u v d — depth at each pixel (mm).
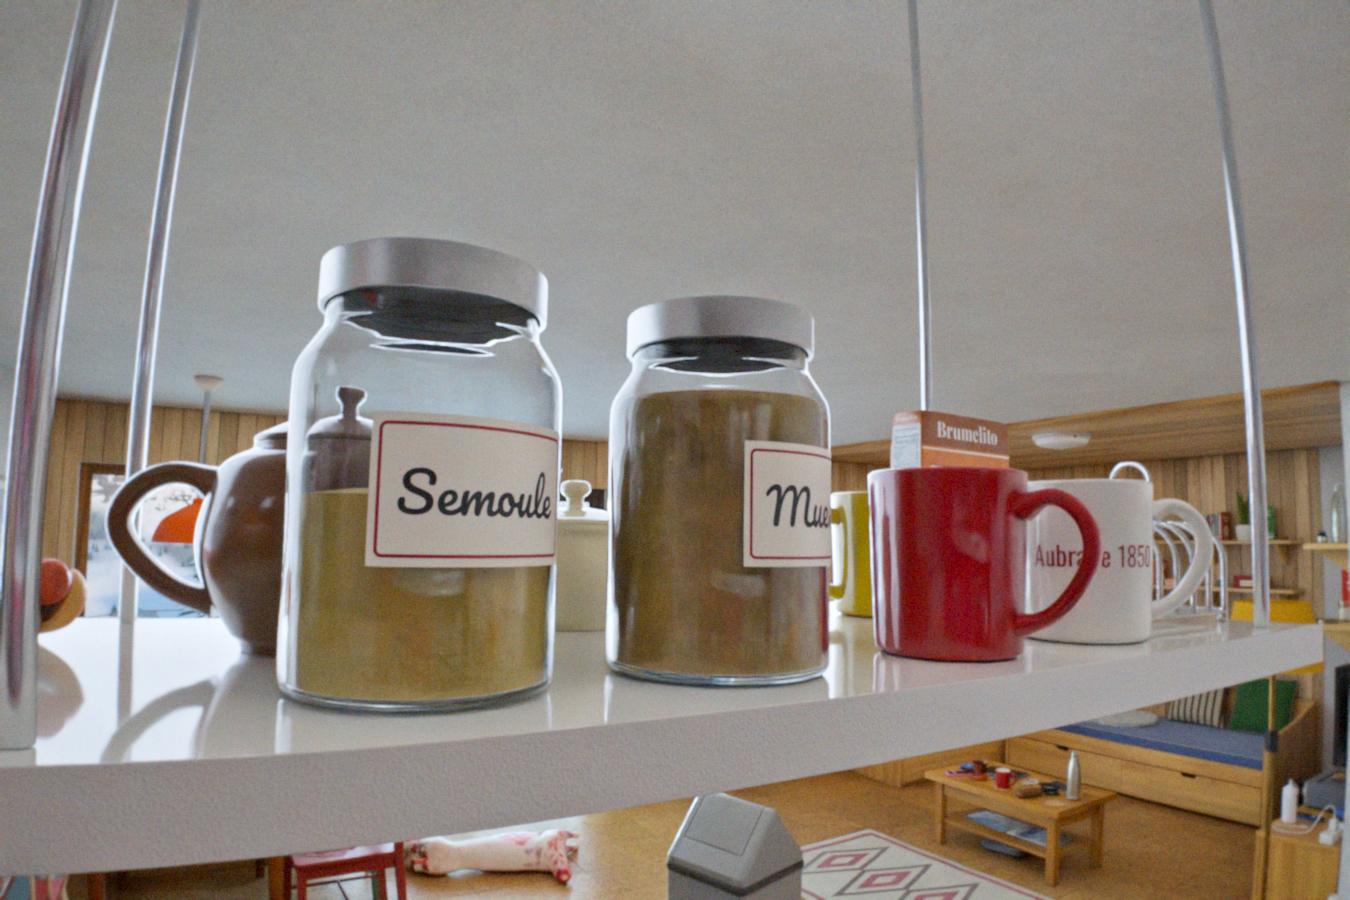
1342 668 3080
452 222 1664
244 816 192
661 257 1857
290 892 3303
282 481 342
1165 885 3803
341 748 206
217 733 217
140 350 462
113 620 454
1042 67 1050
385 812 209
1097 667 372
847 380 3257
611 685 312
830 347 2701
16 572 186
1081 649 427
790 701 287
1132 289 1986
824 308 2244
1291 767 4654
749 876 2602
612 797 242
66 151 198
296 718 241
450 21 988
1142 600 445
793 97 1163
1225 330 2322
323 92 1152
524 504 275
